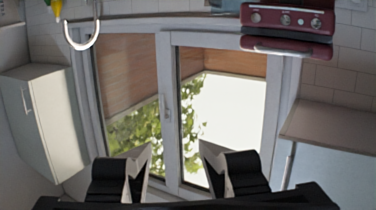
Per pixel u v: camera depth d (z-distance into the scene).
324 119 0.731
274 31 0.470
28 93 1.273
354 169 0.563
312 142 0.615
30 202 1.894
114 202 0.116
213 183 0.174
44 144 1.390
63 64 1.518
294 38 0.455
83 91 1.558
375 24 0.661
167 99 1.245
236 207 0.096
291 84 0.898
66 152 1.550
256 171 0.137
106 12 1.194
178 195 1.487
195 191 1.392
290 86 0.902
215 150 0.171
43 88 1.329
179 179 1.430
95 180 0.131
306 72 0.846
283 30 0.460
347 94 0.793
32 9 1.534
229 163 0.136
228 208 0.096
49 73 1.360
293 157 0.642
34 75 1.347
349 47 0.737
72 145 1.589
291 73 0.884
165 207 0.093
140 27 1.204
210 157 0.172
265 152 1.083
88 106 1.617
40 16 1.503
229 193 0.131
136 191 0.168
